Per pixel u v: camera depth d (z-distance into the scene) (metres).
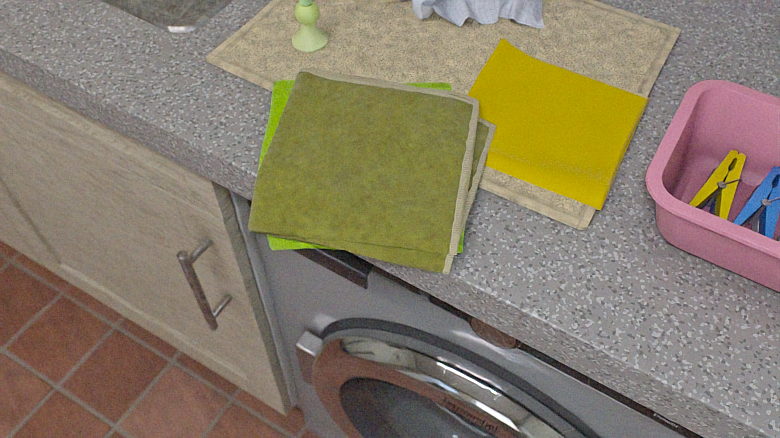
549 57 0.570
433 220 0.451
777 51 0.584
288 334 0.937
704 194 0.458
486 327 0.568
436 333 0.686
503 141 0.509
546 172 0.487
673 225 0.433
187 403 1.326
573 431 0.653
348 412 0.918
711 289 0.443
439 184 0.471
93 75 0.553
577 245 0.462
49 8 0.602
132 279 1.080
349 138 0.494
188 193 0.689
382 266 0.490
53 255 1.228
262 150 0.498
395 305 0.690
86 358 1.380
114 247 1.003
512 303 0.434
